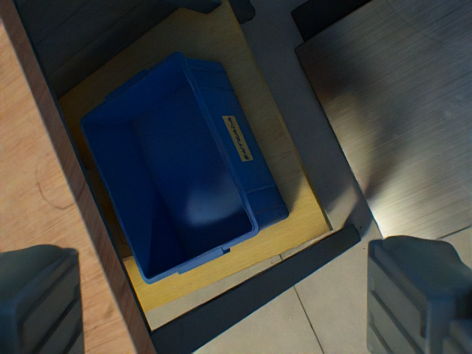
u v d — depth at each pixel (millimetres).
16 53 653
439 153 1182
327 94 1282
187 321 738
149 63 1381
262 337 1511
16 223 676
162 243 1322
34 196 658
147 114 1390
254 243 1292
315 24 1310
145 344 623
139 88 1225
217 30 1287
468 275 80
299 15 1326
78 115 1501
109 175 1274
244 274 1519
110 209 1352
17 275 82
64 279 90
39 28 1200
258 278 917
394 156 1225
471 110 1146
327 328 1423
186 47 1329
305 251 1090
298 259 1054
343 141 1275
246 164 1177
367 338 100
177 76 1256
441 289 75
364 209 1352
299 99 1403
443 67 1164
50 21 1193
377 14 1215
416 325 75
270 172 1251
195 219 1353
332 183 1383
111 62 1435
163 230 1345
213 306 794
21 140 659
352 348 1397
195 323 749
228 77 1285
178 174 1364
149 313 1680
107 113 1288
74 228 633
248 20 1444
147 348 623
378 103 1231
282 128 1235
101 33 1347
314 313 1435
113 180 1278
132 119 1407
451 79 1159
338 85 1269
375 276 94
